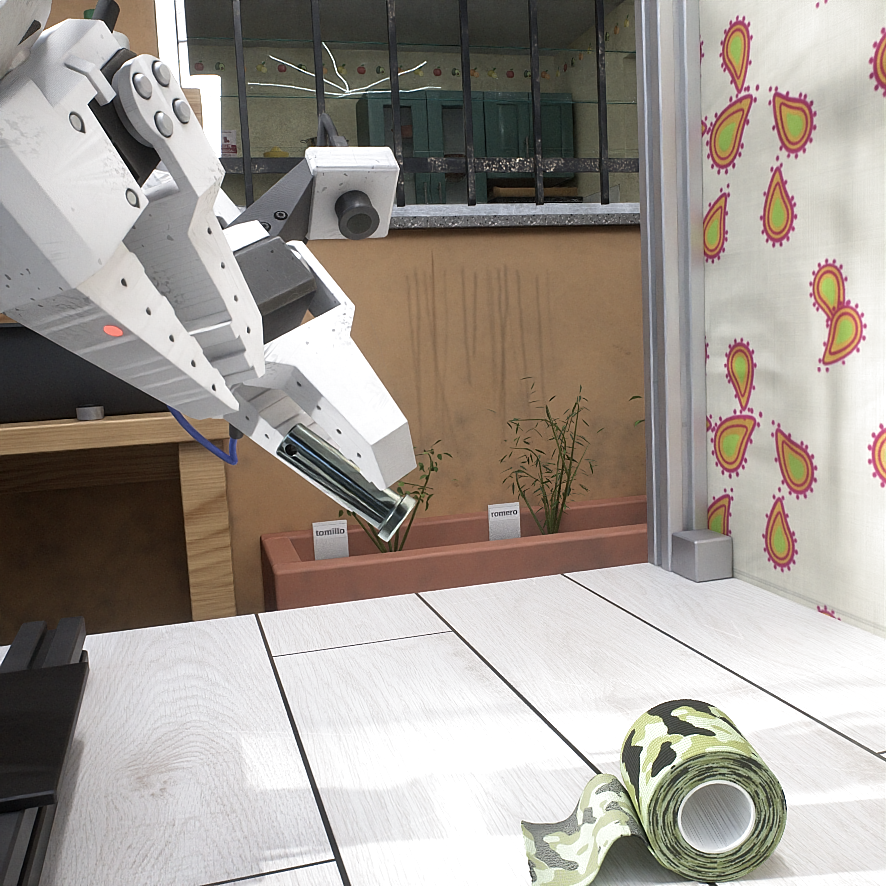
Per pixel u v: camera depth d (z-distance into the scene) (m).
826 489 0.661
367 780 0.456
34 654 0.559
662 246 0.774
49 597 1.449
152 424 0.998
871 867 0.362
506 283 1.594
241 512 1.515
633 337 1.669
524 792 0.436
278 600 1.275
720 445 0.786
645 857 0.378
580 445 1.664
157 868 0.387
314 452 0.312
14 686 0.479
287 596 1.277
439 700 0.552
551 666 0.598
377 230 0.391
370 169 0.366
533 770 0.458
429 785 0.448
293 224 0.354
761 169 0.701
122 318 0.217
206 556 1.044
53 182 0.194
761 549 0.742
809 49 0.638
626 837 0.393
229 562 1.052
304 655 0.643
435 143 4.462
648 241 0.796
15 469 1.369
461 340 1.583
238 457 1.504
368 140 4.405
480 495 1.623
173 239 0.245
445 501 1.607
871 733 0.478
